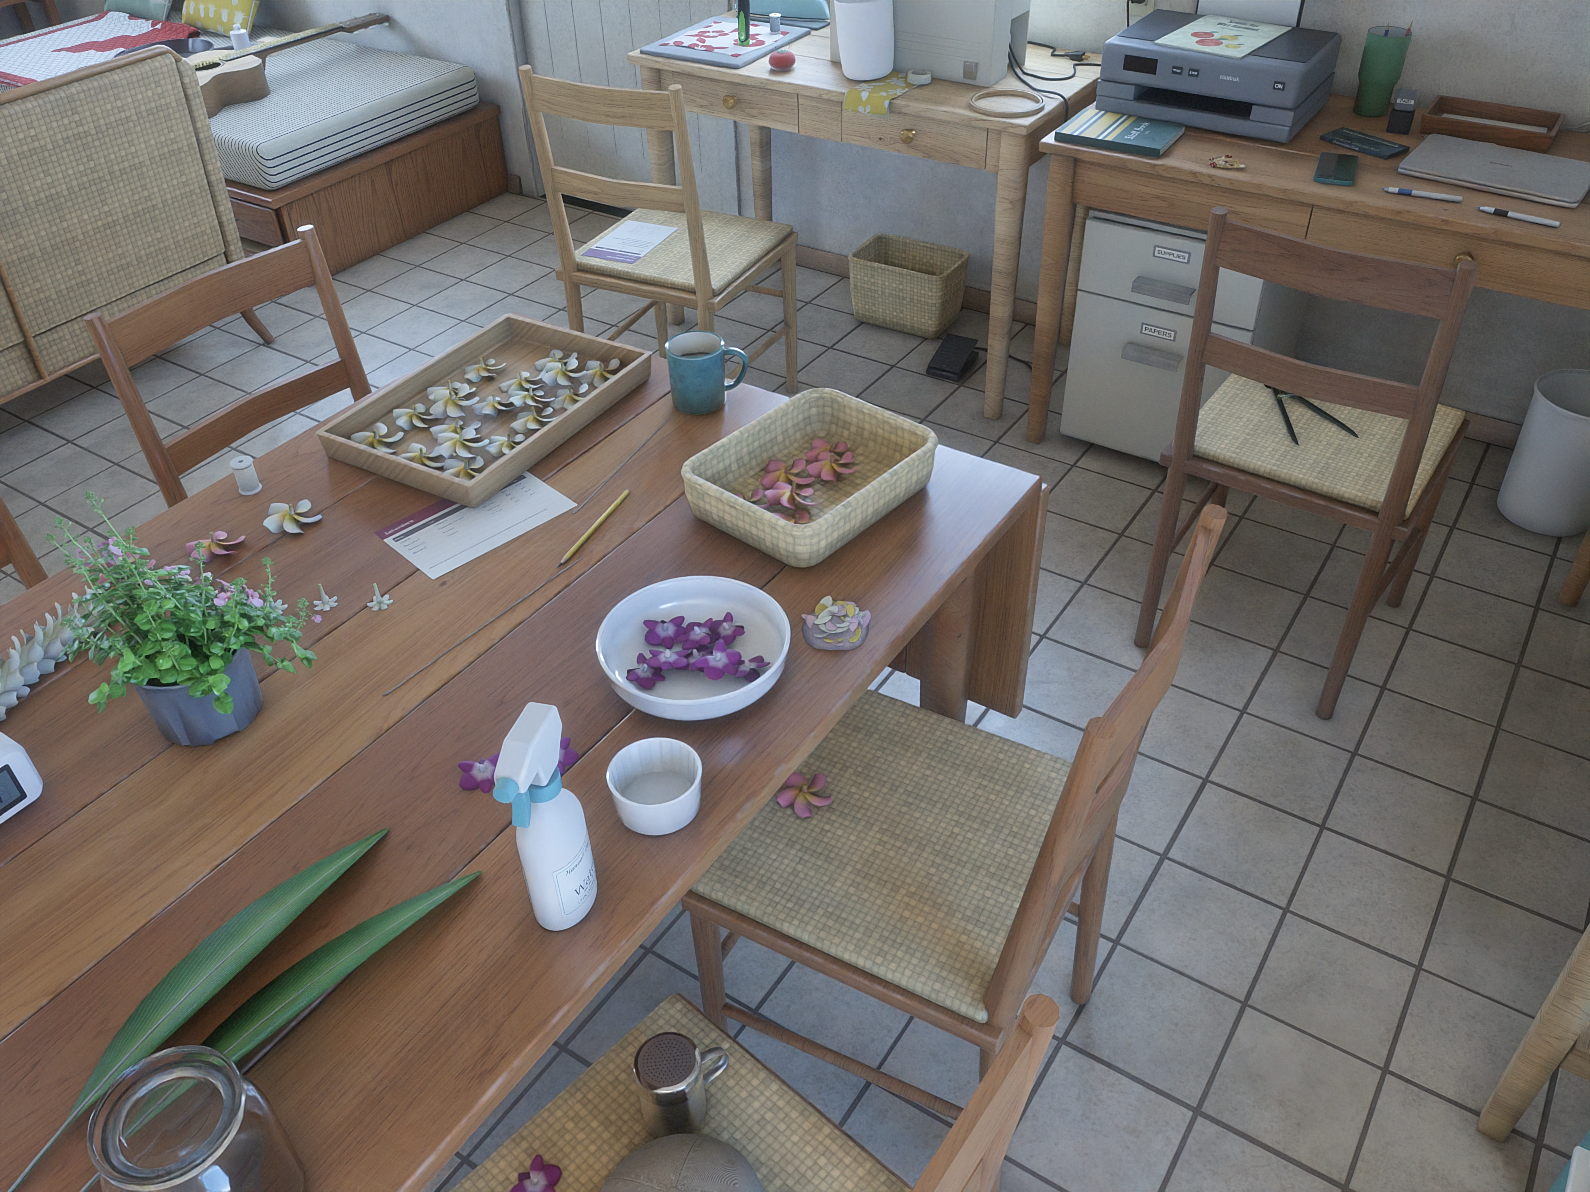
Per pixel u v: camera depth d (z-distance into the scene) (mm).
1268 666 2451
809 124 3029
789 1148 1261
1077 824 1146
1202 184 2528
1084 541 2779
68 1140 974
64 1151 967
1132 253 2708
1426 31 2662
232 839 1207
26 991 1080
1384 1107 1746
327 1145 966
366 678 1380
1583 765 2224
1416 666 2436
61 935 1125
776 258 2992
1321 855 2089
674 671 1361
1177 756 2273
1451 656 2455
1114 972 1929
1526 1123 1721
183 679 1229
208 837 1210
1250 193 2484
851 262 3495
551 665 1387
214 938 1114
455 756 1284
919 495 1619
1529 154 2449
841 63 2934
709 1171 1136
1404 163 2429
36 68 4317
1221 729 2322
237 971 1050
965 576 1520
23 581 1781
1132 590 2643
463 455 1679
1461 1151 1694
